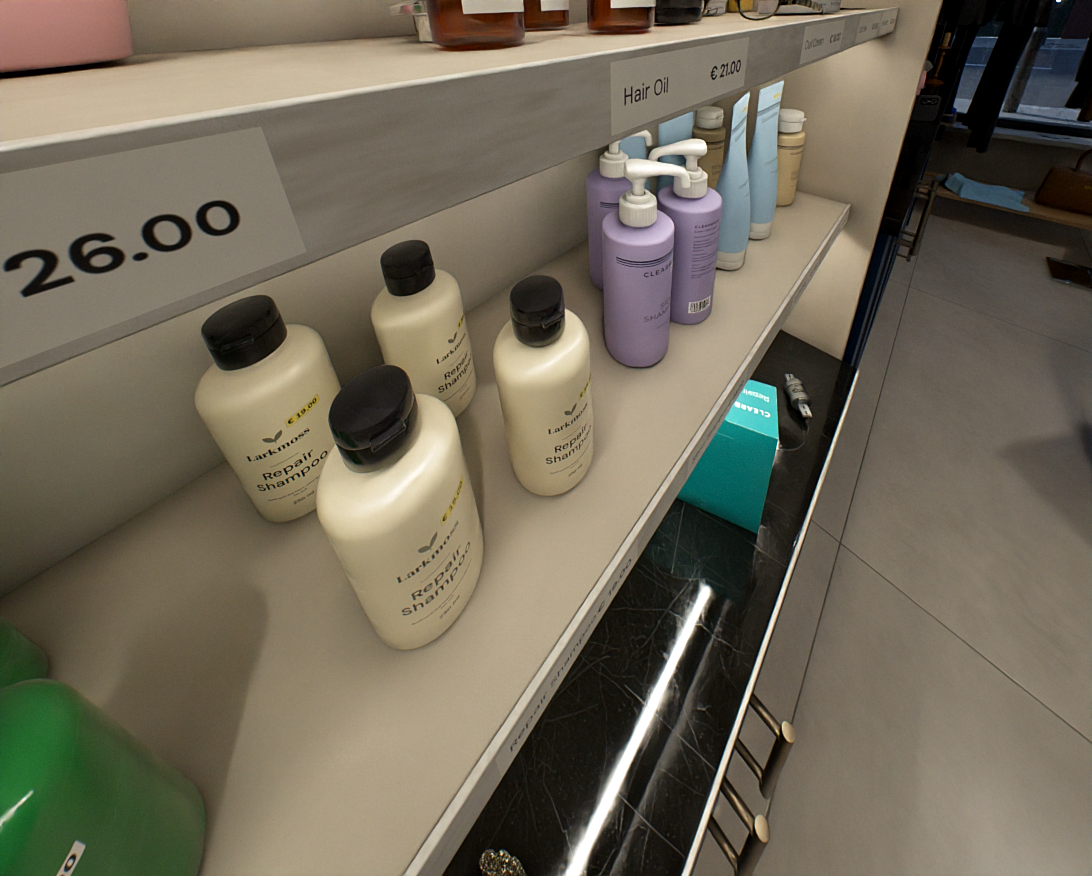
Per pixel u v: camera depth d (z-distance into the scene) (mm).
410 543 159
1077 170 1828
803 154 598
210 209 56
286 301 274
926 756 644
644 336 310
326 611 199
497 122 88
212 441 262
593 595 199
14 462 201
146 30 200
